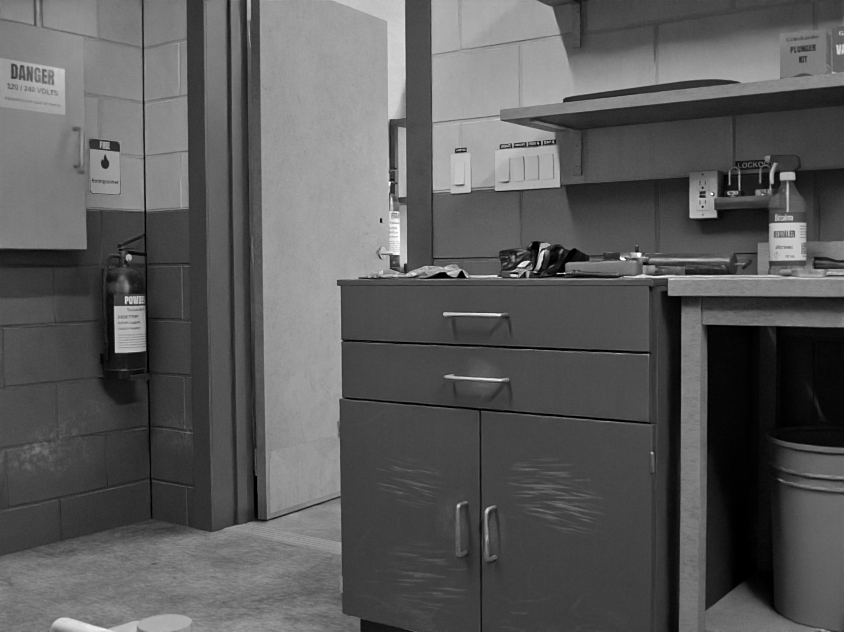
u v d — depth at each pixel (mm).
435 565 2298
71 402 3521
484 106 2900
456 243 2974
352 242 4210
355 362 2410
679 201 2577
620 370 2018
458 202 2964
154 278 3752
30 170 3231
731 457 2365
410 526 2335
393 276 2355
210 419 3596
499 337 2177
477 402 2216
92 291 3585
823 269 2012
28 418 3383
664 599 2048
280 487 3819
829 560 1982
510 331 2161
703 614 2007
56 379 3469
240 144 3673
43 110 3264
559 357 2096
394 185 4964
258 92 3695
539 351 2122
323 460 4053
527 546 2157
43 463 3432
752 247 2473
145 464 3789
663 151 2596
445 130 2981
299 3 3878
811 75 2218
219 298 3622
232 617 2708
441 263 3008
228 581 3029
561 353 2093
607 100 2377
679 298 2081
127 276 3518
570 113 2436
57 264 3469
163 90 3686
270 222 3750
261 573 3110
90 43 3555
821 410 2393
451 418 2257
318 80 3991
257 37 3687
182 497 3711
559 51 2755
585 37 2709
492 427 2196
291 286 3863
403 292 2320
